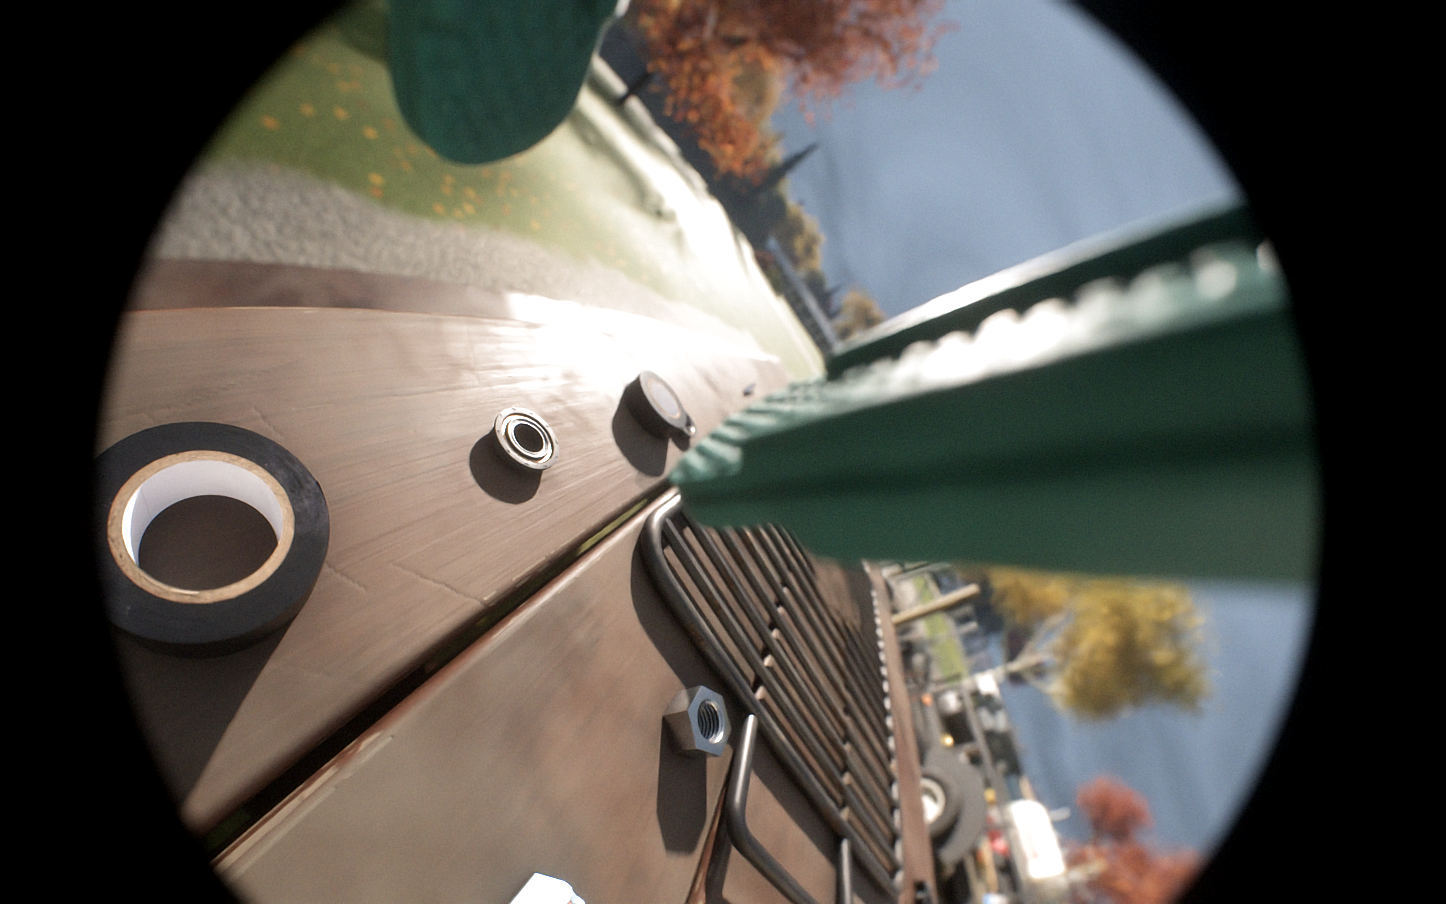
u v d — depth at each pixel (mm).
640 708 156
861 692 414
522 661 124
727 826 144
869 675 433
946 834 1714
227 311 78
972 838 1614
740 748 182
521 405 181
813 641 329
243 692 57
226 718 52
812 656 340
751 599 293
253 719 57
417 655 97
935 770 2079
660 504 250
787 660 269
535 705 119
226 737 51
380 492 106
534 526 156
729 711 205
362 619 87
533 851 93
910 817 365
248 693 58
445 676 101
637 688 161
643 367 326
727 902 133
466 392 154
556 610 146
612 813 120
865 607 609
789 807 203
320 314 106
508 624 128
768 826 180
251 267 289
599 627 160
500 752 102
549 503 169
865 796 296
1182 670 10639
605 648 157
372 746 76
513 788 99
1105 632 13165
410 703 90
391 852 66
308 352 99
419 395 133
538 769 108
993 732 6466
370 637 87
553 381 211
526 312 725
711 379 487
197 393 67
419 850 71
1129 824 15826
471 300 600
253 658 62
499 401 169
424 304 505
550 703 124
